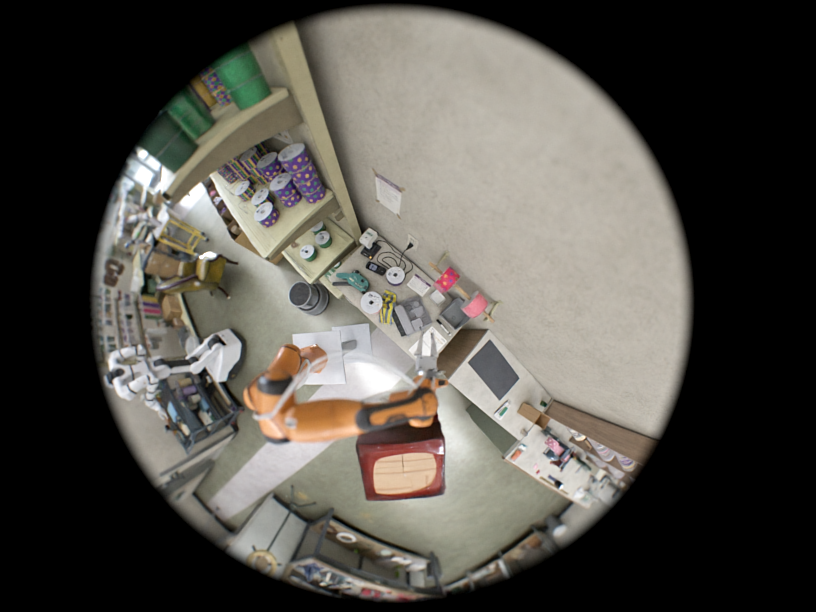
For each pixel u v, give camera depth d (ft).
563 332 1.539
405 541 4.418
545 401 3.044
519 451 2.827
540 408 3.021
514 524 4.311
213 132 0.648
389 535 4.534
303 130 1.278
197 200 7.634
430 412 1.346
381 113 1.053
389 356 6.109
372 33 0.368
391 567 3.332
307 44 0.495
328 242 3.689
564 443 2.789
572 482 2.447
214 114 0.761
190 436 2.781
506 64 0.297
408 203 2.072
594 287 0.886
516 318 2.229
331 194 2.273
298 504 4.827
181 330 5.394
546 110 0.384
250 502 4.585
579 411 2.181
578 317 1.213
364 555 3.719
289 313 6.336
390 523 4.732
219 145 0.717
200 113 0.506
